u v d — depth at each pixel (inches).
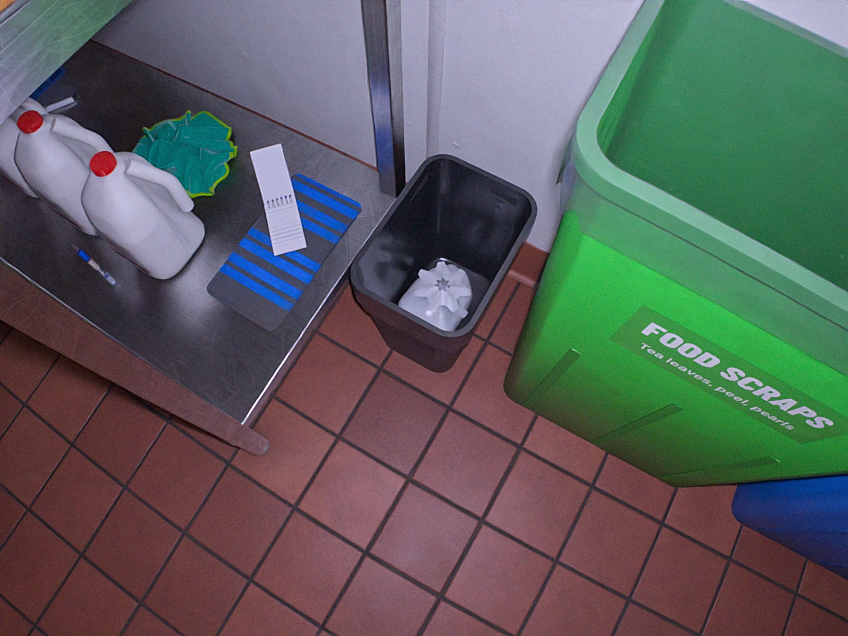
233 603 36.90
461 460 41.26
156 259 34.74
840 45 18.30
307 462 40.89
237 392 34.75
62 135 32.17
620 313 21.88
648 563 38.56
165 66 47.82
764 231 25.92
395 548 38.77
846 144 19.83
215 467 40.50
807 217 23.73
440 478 40.72
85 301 36.80
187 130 39.95
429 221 41.97
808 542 34.63
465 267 46.74
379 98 31.07
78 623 35.71
